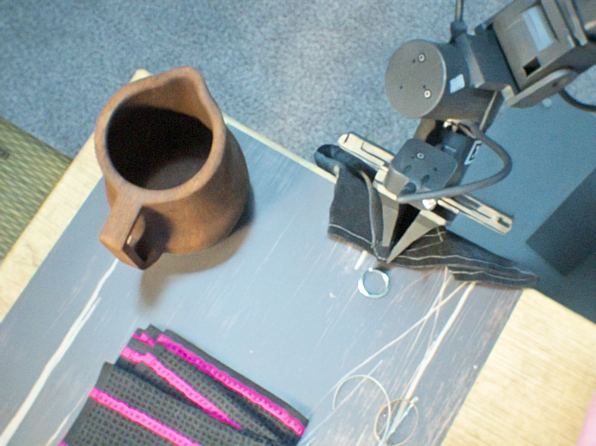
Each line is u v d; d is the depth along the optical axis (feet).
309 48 5.969
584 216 4.668
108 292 2.751
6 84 5.890
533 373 2.687
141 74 2.965
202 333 2.716
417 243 2.735
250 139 2.896
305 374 2.681
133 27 6.011
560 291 5.458
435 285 2.760
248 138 2.897
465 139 2.439
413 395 2.664
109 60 5.941
